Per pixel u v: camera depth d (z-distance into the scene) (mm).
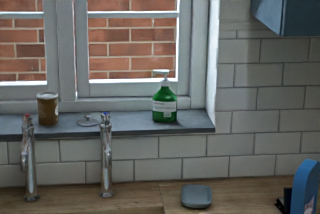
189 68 2122
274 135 2023
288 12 1566
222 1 1863
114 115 2048
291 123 2017
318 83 1983
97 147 1958
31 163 1848
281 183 2025
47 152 1943
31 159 1844
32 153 1841
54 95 1932
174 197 1920
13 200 1887
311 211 1737
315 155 2066
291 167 2069
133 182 2011
